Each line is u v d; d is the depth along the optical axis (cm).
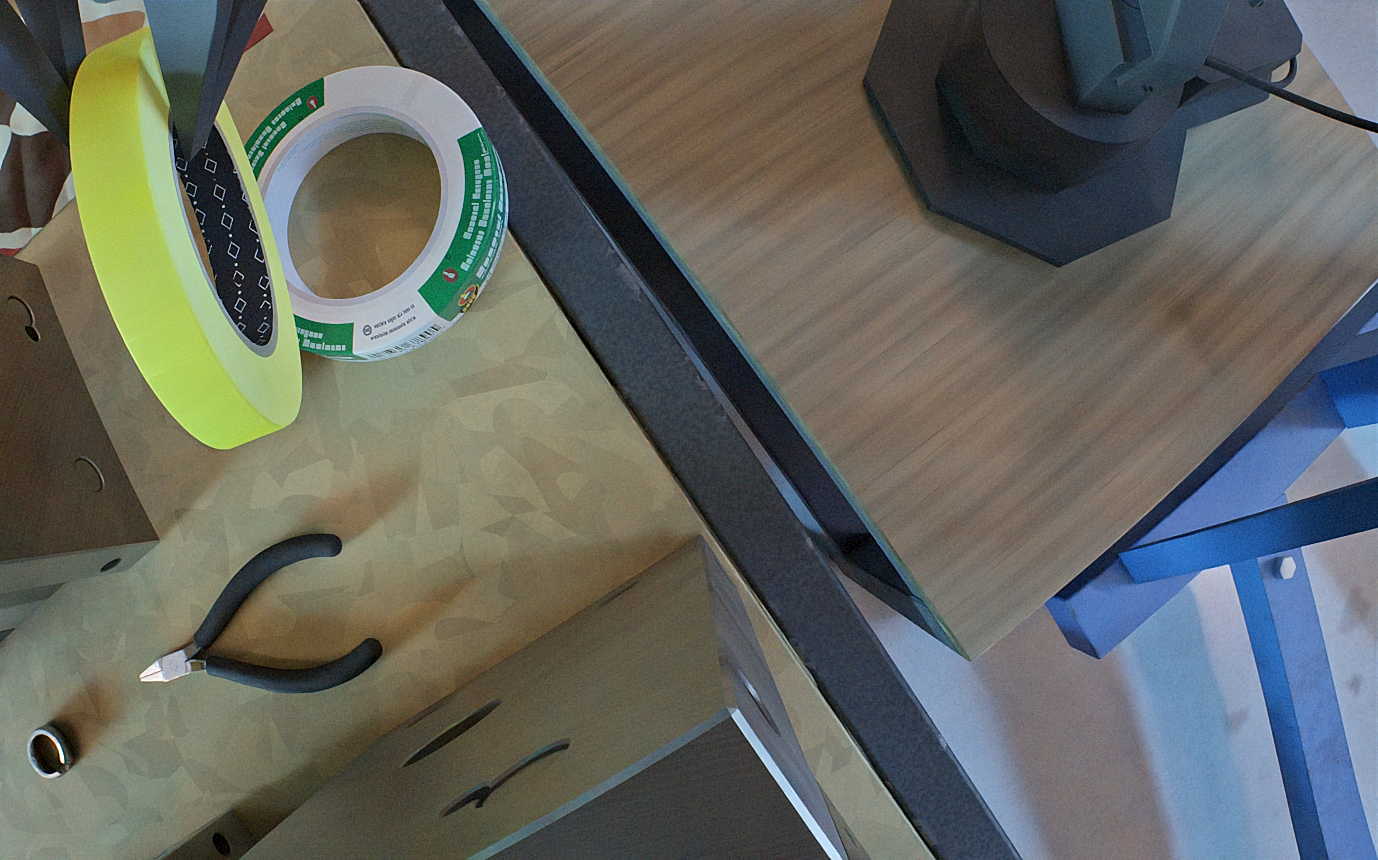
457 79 34.7
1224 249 48.0
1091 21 36.4
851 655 33.8
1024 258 48.0
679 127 48.2
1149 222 47.2
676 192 48.1
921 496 47.4
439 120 32.1
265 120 32.1
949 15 47.7
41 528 26.1
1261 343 47.8
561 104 49.4
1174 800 89.4
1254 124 48.4
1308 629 74.1
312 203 34.4
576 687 16.7
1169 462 47.5
